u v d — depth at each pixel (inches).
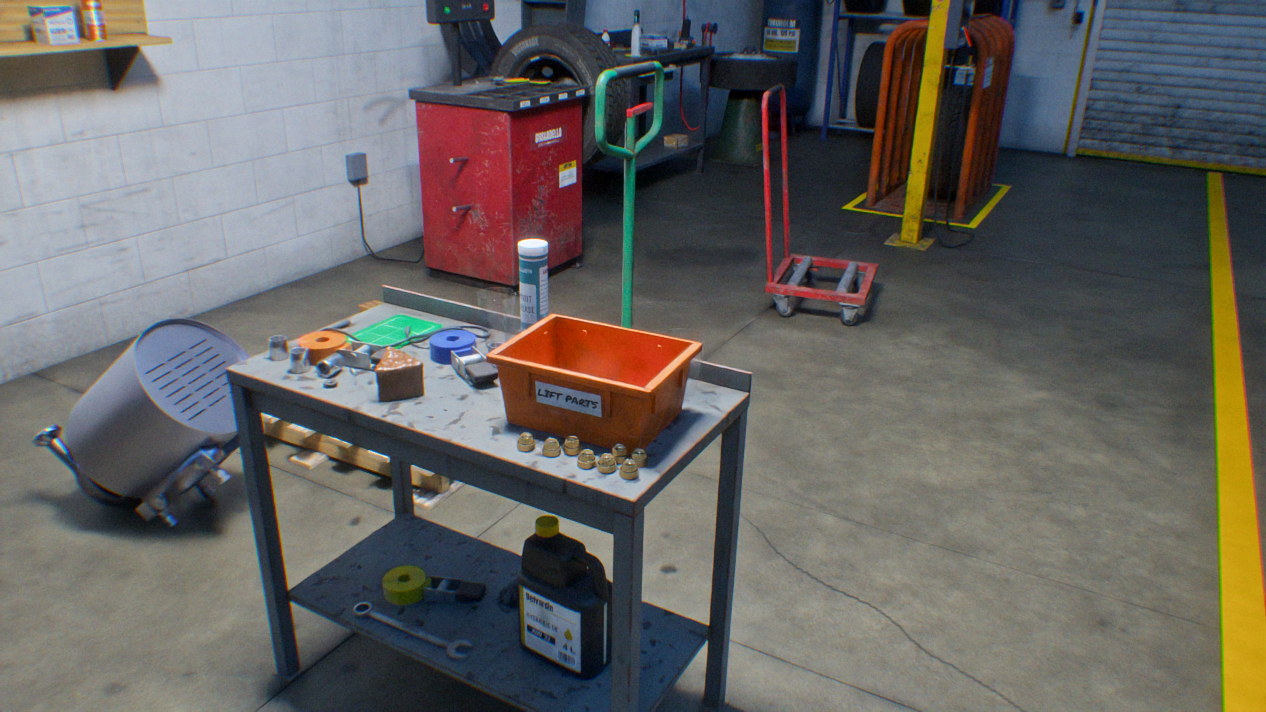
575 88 172.18
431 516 105.24
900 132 250.13
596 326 66.20
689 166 281.18
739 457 69.52
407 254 194.72
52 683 79.94
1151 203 251.87
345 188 184.56
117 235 145.01
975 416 131.28
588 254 197.39
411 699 79.46
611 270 187.83
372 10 180.80
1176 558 100.66
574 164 179.95
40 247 134.98
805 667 84.14
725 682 78.78
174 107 148.84
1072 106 308.89
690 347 62.62
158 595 91.26
